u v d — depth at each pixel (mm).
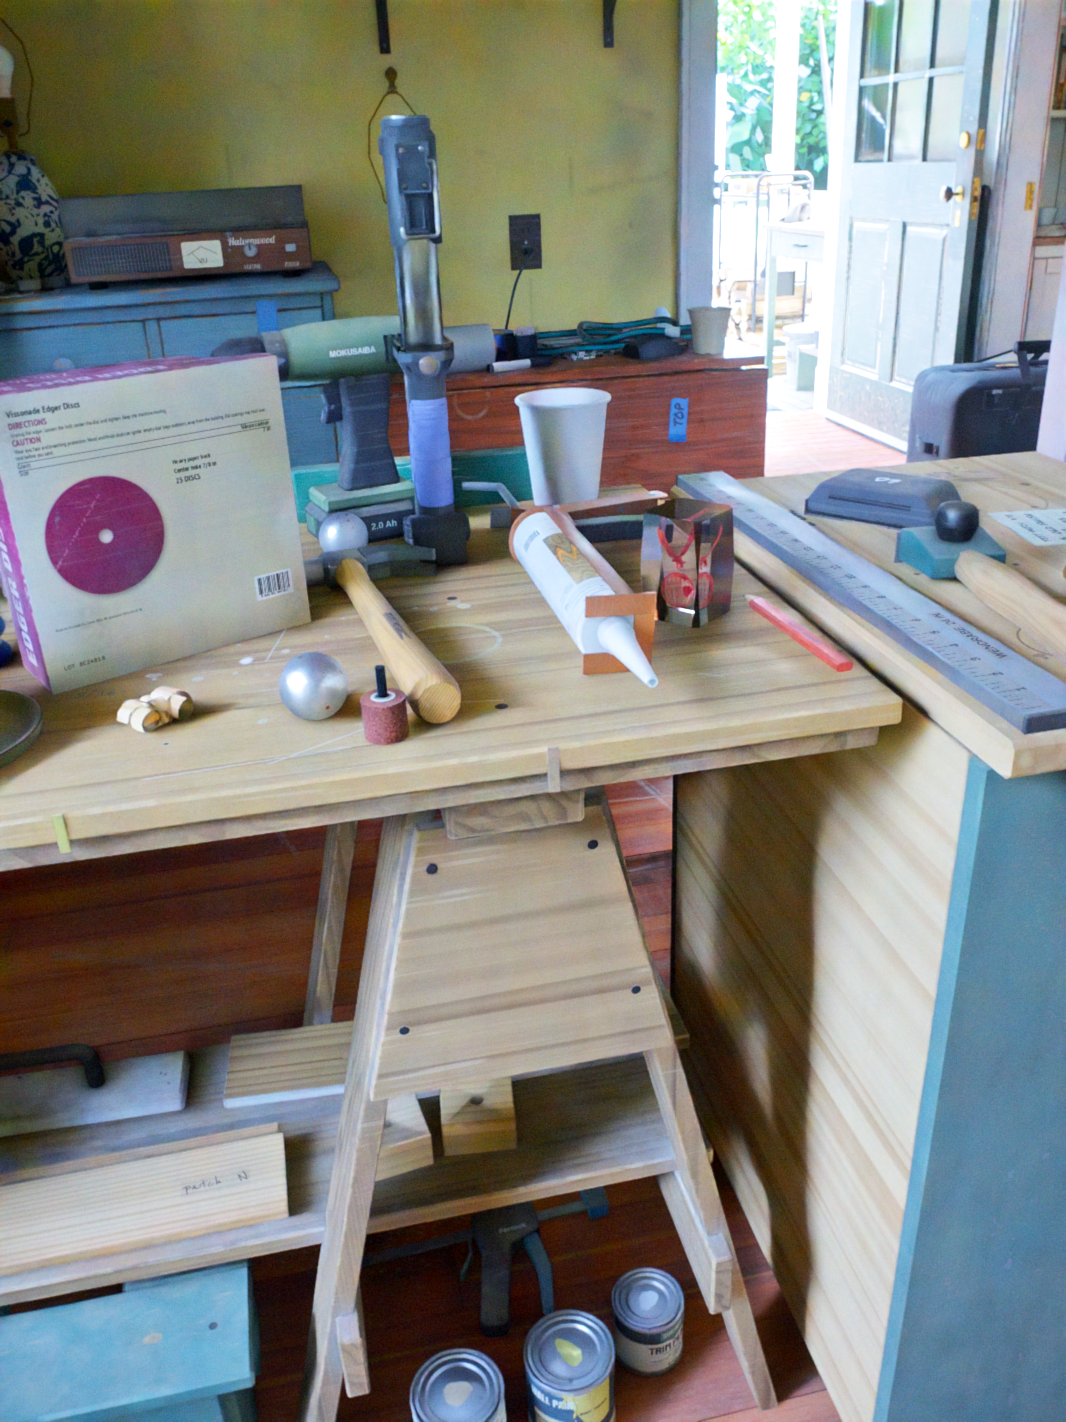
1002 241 4012
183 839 665
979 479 1182
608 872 795
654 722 707
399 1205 1014
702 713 716
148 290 1981
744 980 1178
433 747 689
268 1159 1043
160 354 2041
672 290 2678
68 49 2228
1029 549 976
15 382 746
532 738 694
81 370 777
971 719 700
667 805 2189
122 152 2322
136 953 1837
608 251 2611
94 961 1822
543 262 2590
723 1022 1266
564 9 2386
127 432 753
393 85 2207
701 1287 1021
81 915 1938
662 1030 867
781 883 1043
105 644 790
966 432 3666
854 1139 953
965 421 3652
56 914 1943
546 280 2608
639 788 2252
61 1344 963
